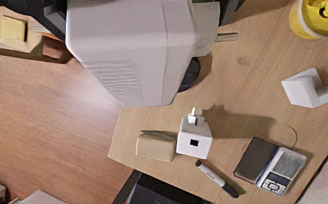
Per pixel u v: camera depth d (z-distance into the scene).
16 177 1.705
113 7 0.052
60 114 1.426
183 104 0.357
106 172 1.447
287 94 0.307
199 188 0.390
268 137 0.334
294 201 0.349
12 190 1.760
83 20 0.050
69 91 1.359
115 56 0.055
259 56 0.308
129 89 0.092
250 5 0.295
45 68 1.363
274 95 0.316
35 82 1.413
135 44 0.050
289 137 0.326
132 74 0.073
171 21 0.051
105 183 1.475
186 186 0.396
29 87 1.437
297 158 0.314
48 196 1.613
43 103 1.440
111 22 0.050
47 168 1.587
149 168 0.408
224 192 0.378
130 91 0.096
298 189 0.342
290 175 0.323
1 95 1.523
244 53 0.312
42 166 1.596
